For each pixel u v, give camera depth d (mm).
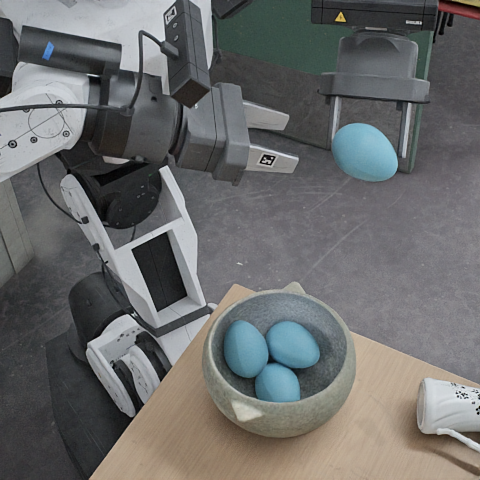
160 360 1443
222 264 2464
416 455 1054
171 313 1462
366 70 883
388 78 876
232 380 1100
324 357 1107
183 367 1165
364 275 2410
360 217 2581
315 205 2628
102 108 733
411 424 1086
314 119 2747
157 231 1398
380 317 2298
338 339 1085
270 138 2876
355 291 2368
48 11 1037
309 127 2782
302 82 2667
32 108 705
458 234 2511
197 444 1078
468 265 2421
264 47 2649
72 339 2050
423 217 2569
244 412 962
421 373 1142
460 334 2245
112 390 1807
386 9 794
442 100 2990
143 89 784
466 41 3254
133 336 1897
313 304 1087
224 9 1165
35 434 2079
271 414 964
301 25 2522
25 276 2463
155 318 1413
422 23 792
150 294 1460
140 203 1393
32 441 2066
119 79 781
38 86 733
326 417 991
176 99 730
